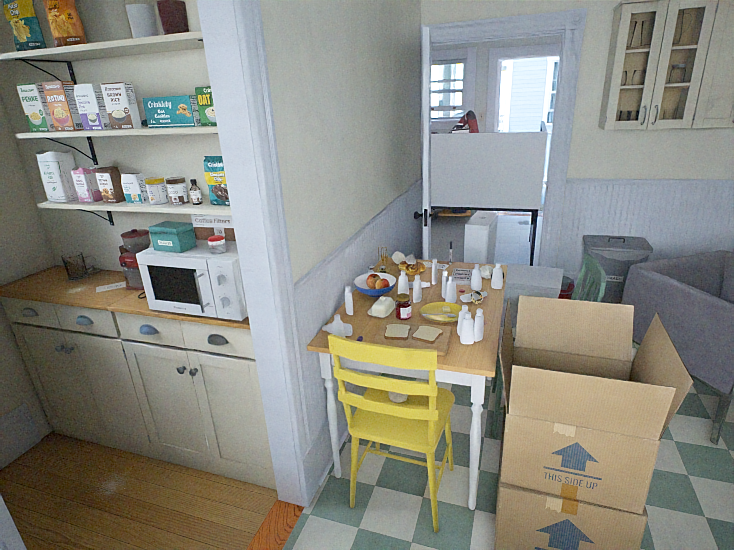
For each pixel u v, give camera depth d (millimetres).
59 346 2158
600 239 3412
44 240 2433
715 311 2108
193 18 1722
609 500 1453
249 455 2047
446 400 1940
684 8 2646
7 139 2221
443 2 3301
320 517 1952
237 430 2009
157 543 1868
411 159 3452
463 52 5807
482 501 1981
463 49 5795
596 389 1299
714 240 3302
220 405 1984
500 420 2458
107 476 2221
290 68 1606
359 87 2274
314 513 1965
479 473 2134
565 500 1498
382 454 2036
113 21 1836
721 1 2582
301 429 1889
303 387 1864
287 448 1890
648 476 1375
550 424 1423
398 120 3016
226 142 1444
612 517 1469
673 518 1859
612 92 2911
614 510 1456
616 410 1315
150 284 1805
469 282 2364
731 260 2605
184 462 2248
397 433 1766
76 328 2098
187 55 1786
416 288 2144
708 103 2780
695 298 2198
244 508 2007
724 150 3089
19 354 2354
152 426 2190
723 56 2675
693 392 2598
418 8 3299
